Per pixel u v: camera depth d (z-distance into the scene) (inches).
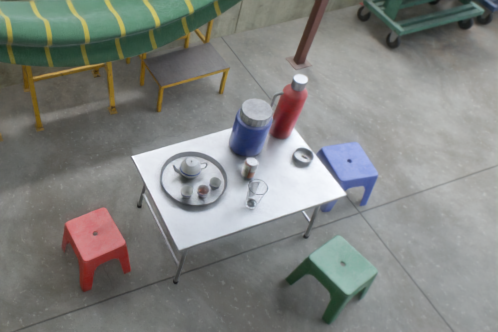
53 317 101.37
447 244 112.77
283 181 101.15
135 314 101.96
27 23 101.72
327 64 149.71
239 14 152.78
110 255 99.91
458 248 112.18
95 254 98.43
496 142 131.60
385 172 125.06
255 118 97.17
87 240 100.36
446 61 151.21
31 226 114.30
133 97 140.17
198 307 103.03
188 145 106.66
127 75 145.67
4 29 99.07
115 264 108.74
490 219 116.97
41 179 122.44
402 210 118.21
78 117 135.24
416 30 149.71
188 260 109.54
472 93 142.84
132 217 116.10
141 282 106.25
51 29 103.18
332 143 130.69
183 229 94.02
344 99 140.71
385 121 135.73
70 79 144.34
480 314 102.86
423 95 142.09
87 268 99.23
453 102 140.52
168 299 104.01
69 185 121.44
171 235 93.27
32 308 102.47
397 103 140.00
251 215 96.10
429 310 103.25
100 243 99.99
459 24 160.91
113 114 136.08
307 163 103.07
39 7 110.53
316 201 98.27
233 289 105.54
